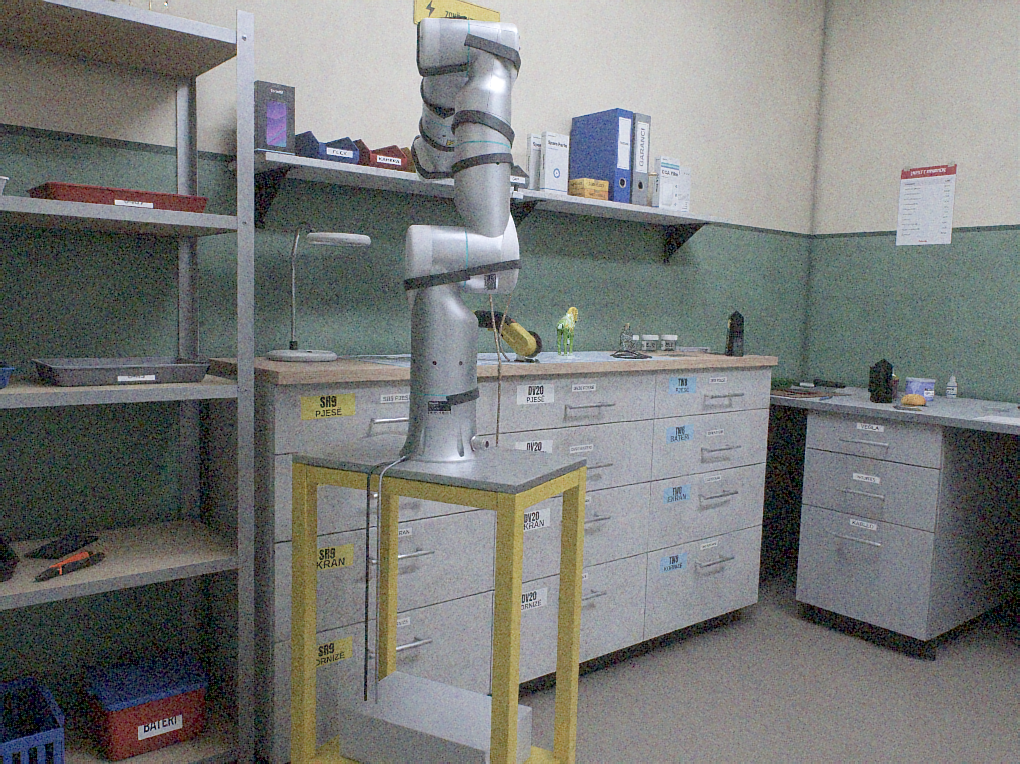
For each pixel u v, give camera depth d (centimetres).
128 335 192.2
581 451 233.9
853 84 347.1
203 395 168.3
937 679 257.2
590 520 232.8
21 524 182.2
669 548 262.8
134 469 195.9
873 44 339.9
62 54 177.8
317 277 220.3
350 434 187.6
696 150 311.1
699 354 287.6
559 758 164.9
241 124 167.6
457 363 151.1
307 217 217.0
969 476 274.8
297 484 155.5
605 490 241.8
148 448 197.4
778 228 348.6
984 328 311.9
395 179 209.7
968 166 314.0
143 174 191.0
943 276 322.5
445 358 150.3
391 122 229.7
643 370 247.2
